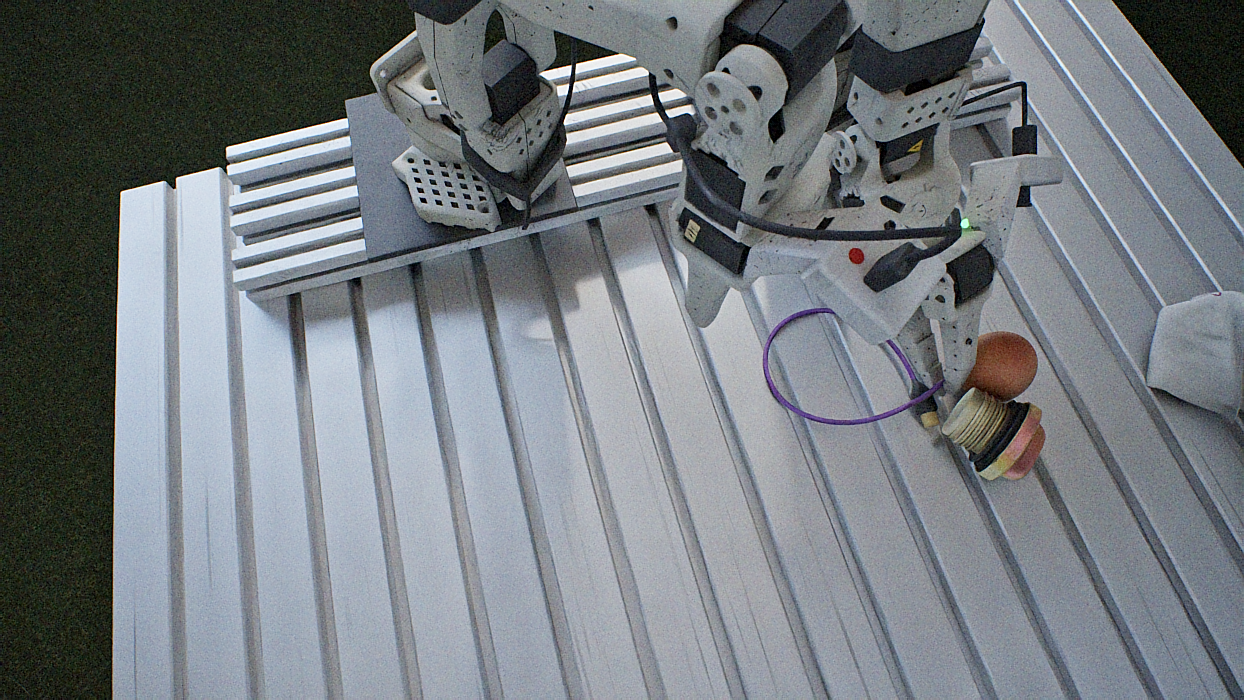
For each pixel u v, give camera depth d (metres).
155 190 0.562
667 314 0.500
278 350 0.500
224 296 0.520
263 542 0.446
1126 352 0.476
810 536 0.435
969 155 0.546
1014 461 0.405
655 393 0.477
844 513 0.440
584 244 0.526
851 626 0.414
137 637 0.425
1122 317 0.486
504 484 0.456
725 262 0.305
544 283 0.528
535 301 0.508
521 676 0.410
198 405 0.486
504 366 0.502
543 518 0.446
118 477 0.467
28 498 1.321
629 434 0.466
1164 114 0.556
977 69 0.543
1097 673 0.398
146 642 0.424
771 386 0.472
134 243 0.542
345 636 0.422
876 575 0.425
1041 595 0.416
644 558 0.434
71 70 1.769
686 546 0.437
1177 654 0.400
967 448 0.430
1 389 1.415
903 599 0.418
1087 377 0.470
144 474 0.467
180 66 1.757
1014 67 0.580
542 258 0.536
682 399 0.474
